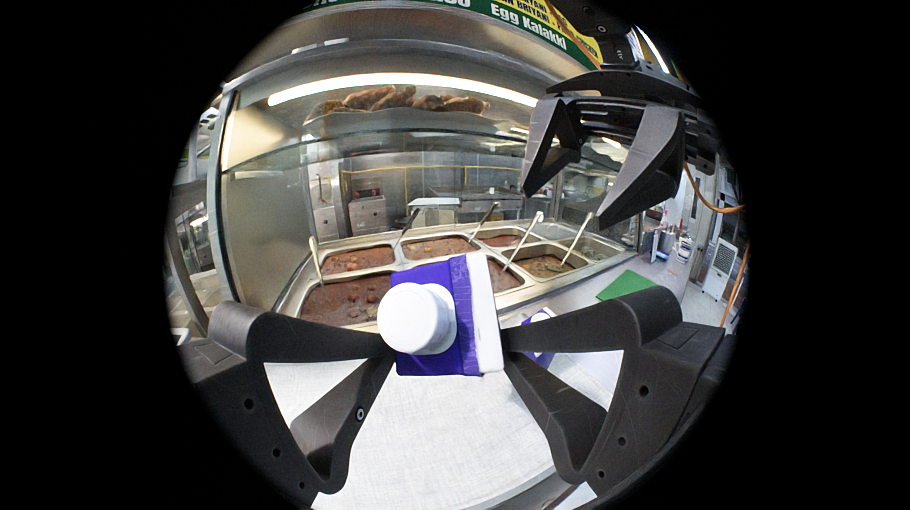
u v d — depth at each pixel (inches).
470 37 7.90
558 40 7.60
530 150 4.10
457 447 6.55
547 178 4.44
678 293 15.45
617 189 2.38
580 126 4.30
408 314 2.53
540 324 1.99
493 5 5.23
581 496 3.82
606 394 7.86
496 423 7.71
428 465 5.59
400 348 2.39
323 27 3.78
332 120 9.22
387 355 2.95
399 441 6.64
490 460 5.81
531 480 4.49
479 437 7.03
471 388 9.84
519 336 2.47
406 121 11.73
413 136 13.77
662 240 29.00
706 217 56.05
